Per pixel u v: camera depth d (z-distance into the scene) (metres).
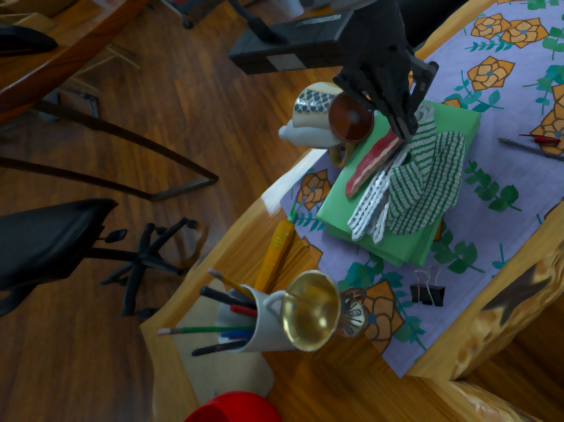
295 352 0.413
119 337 1.291
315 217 0.472
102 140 2.075
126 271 1.325
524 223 0.451
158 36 2.774
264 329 0.342
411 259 0.431
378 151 0.470
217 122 1.882
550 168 0.480
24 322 1.409
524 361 1.060
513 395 1.016
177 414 0.390
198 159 1.762
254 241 0.505
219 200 1.573
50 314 1.409
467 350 0.395
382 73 0.324
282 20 2.283
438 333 0.404
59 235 1.037
